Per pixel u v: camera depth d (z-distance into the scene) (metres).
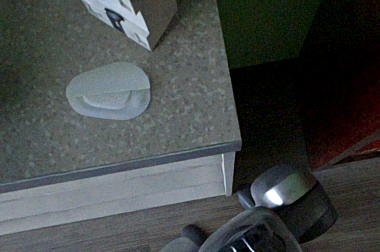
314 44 0.968
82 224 1.251
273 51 1.090
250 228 0.431
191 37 0.358
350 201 1.264
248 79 1.252
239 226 0.493
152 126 0.357
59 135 0.356
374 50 0.648
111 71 0.354
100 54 0.357
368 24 0.652
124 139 0.357
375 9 0.618
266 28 0.951
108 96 0.354
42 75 0.356
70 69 0.356
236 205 1.258
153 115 0.357
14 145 0.355
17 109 0.356
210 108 0.358
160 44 0.358
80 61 0.356
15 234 1.248
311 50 1.003
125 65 0.355
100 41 0.357
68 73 0.356
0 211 0.891
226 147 0.368
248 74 1.216
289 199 0.552
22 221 1.131
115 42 0.357
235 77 1.221
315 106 1.059
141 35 0.332
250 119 1.260
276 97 1.261
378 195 1.265
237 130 0.358
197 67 0.358
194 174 0.897
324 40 0.888
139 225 1.254
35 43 0.356
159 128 0.357
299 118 1.262
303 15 0.921
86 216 1.134
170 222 1.255
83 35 0.357
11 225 1.131
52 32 0.356
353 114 0.793
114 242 1.252
